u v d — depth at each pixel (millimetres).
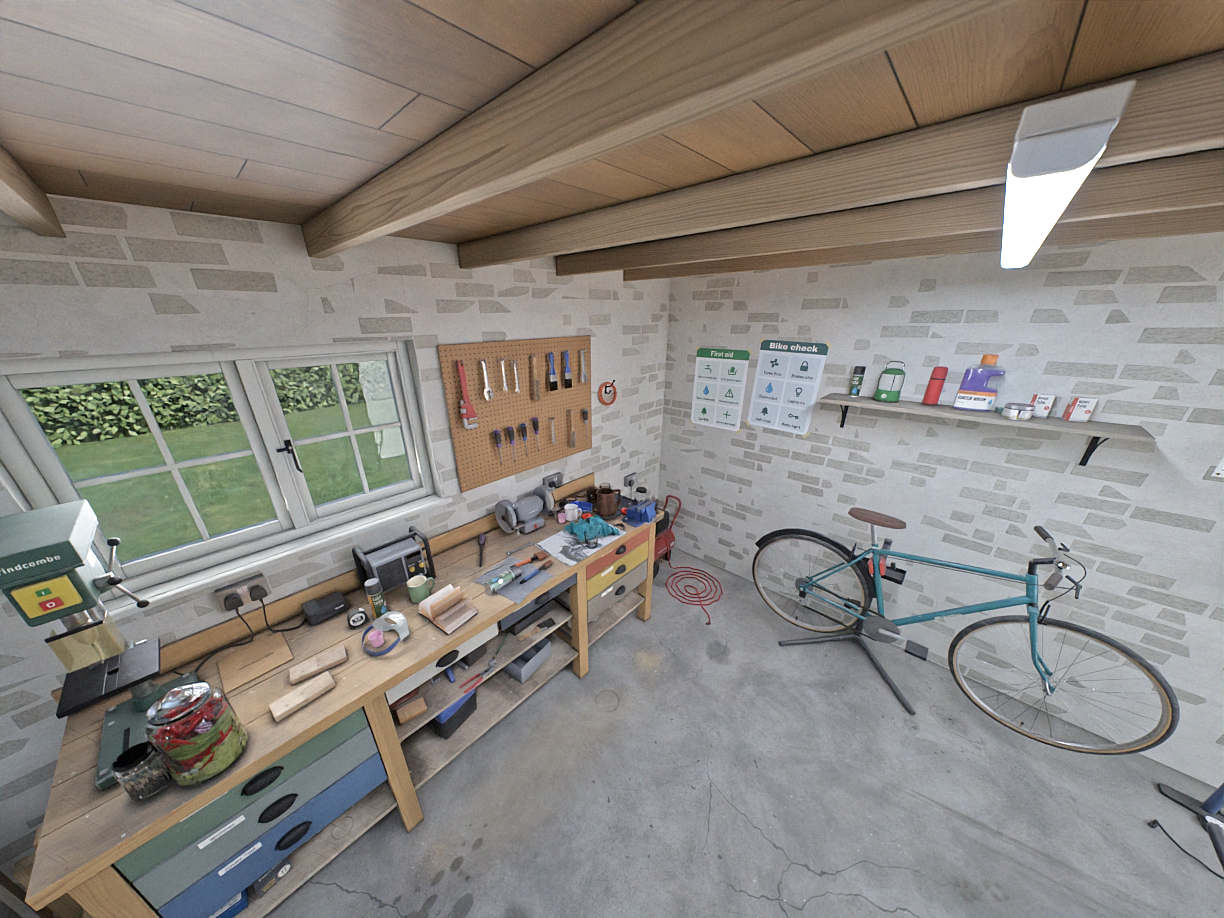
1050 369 1811
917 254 1596
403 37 457
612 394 2839
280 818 1273
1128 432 1597
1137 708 1936
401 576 1797
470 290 1881
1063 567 1582
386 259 1597
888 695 2282
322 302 1483
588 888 1531
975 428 2043
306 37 455
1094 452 1793
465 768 1939
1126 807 1765
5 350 1032
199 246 1225
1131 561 1811
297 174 891
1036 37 472
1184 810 1754
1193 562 1694
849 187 783
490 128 606
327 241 1239
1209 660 1741
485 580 1887
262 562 1537
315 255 1382
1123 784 1850
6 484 1099
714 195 961
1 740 1202
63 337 1091
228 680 1380
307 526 1713
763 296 2563
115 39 457
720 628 2776
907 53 497
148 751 1032
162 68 510
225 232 1257
